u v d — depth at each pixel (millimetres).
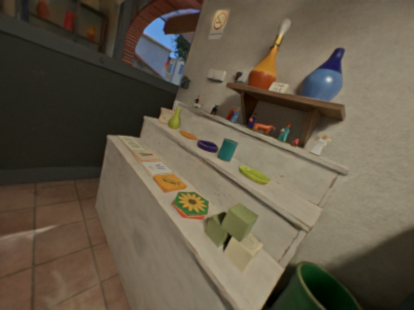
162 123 1071
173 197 622
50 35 916
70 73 1048
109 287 755
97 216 1091
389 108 626
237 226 429
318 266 708
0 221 863
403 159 598
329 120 752
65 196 1157
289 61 882
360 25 691
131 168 734
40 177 1175
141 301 646
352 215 687
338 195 721
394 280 602
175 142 863
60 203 1089
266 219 516
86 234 951
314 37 805
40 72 962
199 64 1373
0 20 793
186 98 1476
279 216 489
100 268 814
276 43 804
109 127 1343
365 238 658
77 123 1189
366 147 665
